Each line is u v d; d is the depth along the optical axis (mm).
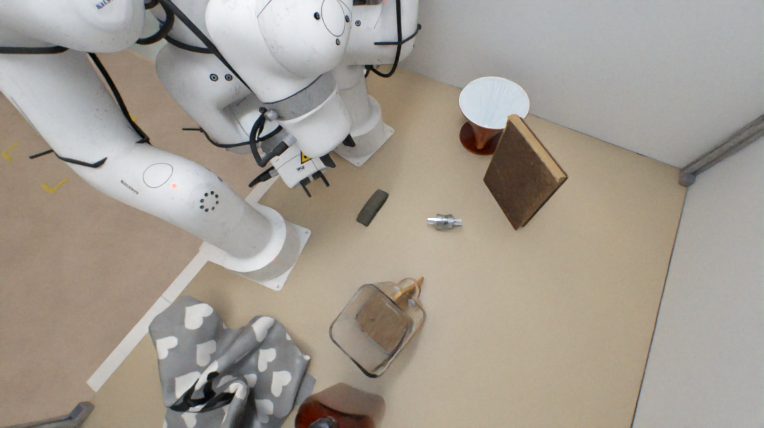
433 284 538
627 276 525
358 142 614
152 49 2294
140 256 1575
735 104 472
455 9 580
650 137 586
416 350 495
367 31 426
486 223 582
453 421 451
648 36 459
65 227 1675
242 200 432
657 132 571
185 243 1591
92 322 1444
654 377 441
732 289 391
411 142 673
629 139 612
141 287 1503
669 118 539
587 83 564
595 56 520
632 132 597
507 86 599
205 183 347
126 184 331
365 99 566
